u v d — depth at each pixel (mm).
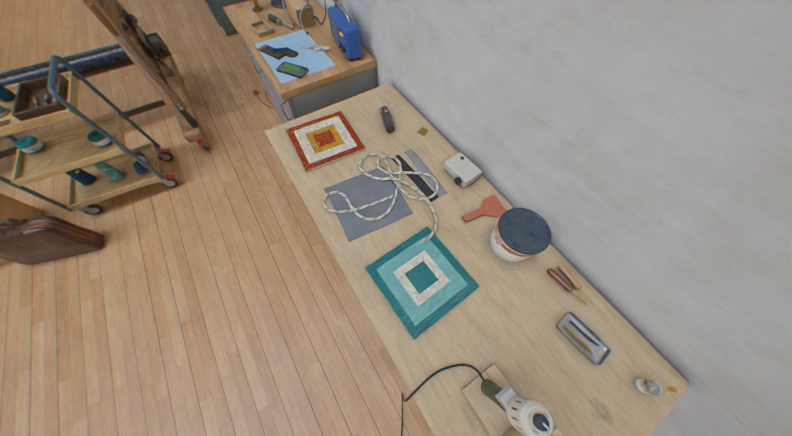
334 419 1341
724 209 488
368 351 1494
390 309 783
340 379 1426
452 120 1050
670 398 685
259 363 1458
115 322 1550
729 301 550
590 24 525
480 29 743
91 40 2988
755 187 441
